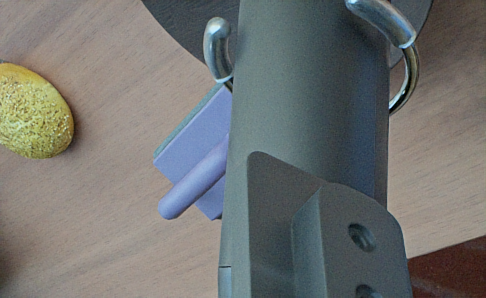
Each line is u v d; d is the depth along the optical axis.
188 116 0.593
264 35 0.180
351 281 0.136
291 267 0.141
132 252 0.754
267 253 0.140
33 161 0.741
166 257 0.733
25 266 0.865
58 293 0.866
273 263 0.139
